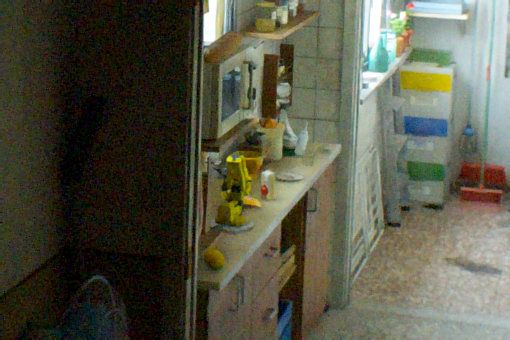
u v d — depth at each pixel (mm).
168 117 4109
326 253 6622
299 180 5900
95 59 4160
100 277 3695
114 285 4246
